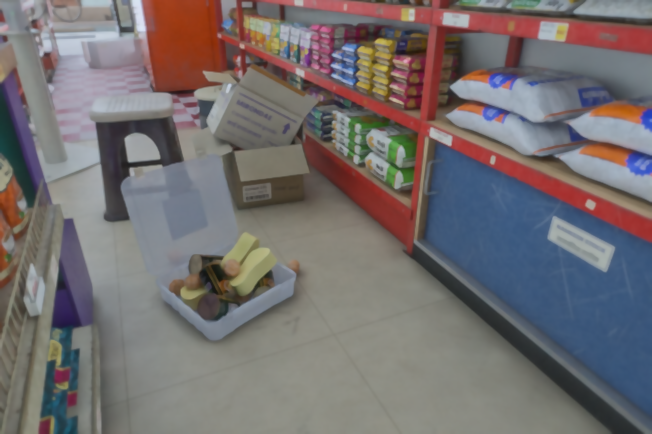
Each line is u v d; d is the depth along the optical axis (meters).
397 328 1.425
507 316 1.354
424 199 1.658
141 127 1.946
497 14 1.174
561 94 1.177
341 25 2.231
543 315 1.264
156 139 1.984
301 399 1.183
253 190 2.136
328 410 1.153
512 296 1.361
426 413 1.146
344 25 2.235
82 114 3.651
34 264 0.771
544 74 1.298
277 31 2.798
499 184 1.322
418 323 1.446
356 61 1.919
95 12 12.221
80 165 2.622
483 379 1.244
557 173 1.128
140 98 2.117
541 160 1.209
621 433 1.073
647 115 0.936
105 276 1.667
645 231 0.924
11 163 1.018
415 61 1.590
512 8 1.176
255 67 1.948
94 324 1.168
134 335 1.392
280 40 2.737
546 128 1.222
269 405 1.165
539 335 1.274
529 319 1.315
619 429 1.076
